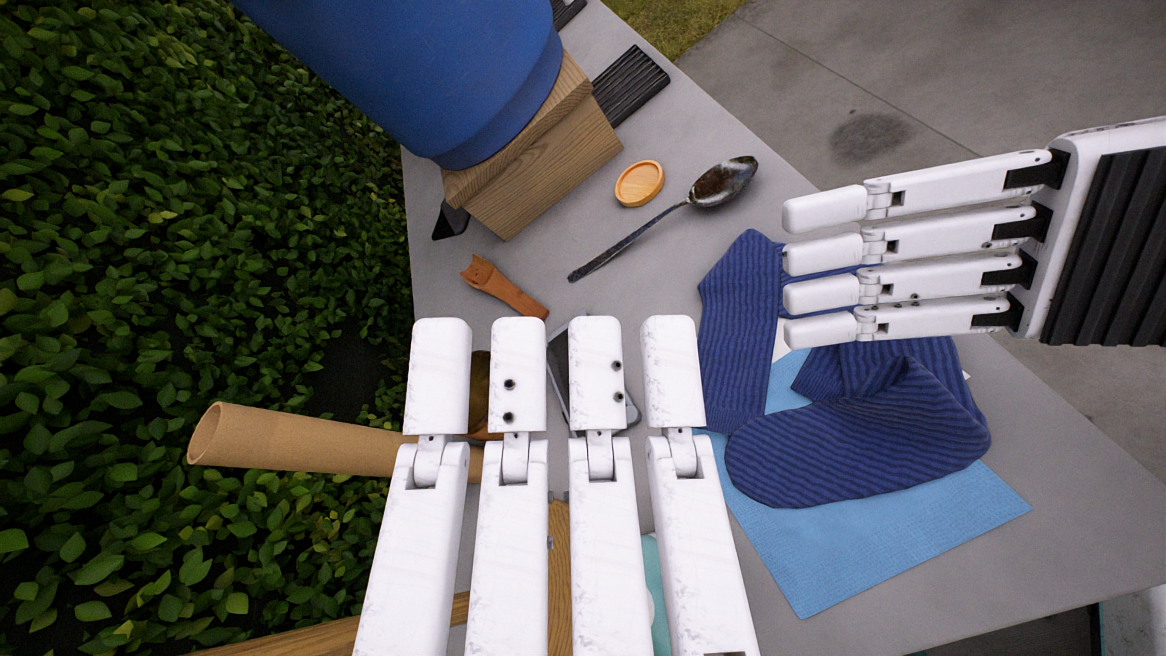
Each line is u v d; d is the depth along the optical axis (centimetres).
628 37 68.4
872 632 26.6
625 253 50.5
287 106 129.9
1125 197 12.8
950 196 14.9
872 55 141.1
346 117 165.8
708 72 181.9
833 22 155.4
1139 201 12.7
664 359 9.7
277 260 97.4
